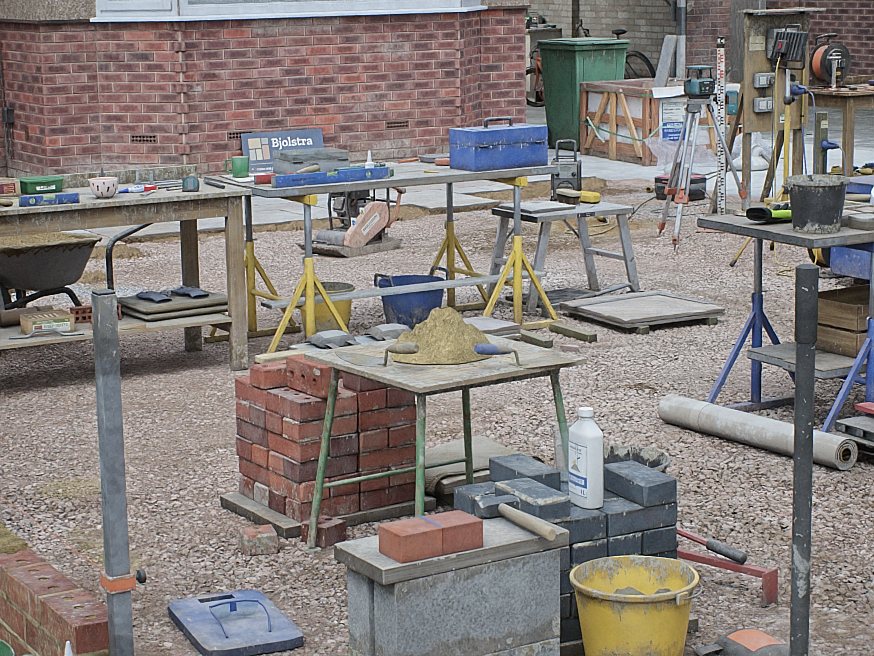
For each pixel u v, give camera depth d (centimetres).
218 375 828.0
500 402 769.1
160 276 1093.1
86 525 610.2
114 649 392.4
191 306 833.4
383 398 603.4
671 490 494.3
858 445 663.9
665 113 1625.4
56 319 799.3
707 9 2086.0
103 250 1168.3
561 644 485.6
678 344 878.6
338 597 537.5
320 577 555.0
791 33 1085.4
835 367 694.2
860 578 544.2
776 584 525.1
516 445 698.7
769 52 1237.4
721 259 1119.1
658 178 1394.1
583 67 1736.9
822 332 722.2
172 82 1383.0
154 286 1058.4
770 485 642.2
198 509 624.0
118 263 1145.4
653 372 818.6
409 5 1466.7
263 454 610.3
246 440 619.9
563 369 828.5
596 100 1705.1
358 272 1094.5
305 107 1435.8
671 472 660.4
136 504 633.1
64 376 830.9
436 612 421.2
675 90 1620.7
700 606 524.6
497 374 533.9
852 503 620.3
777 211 698.1
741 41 2298.6
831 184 666.9
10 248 848.4
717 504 621.3
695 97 1163.5
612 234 1228.4
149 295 835.7
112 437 383.9
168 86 1383.8
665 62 1701.0
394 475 610.1
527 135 901.4
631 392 782.1
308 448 591.1
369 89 1461.7
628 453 590.3
